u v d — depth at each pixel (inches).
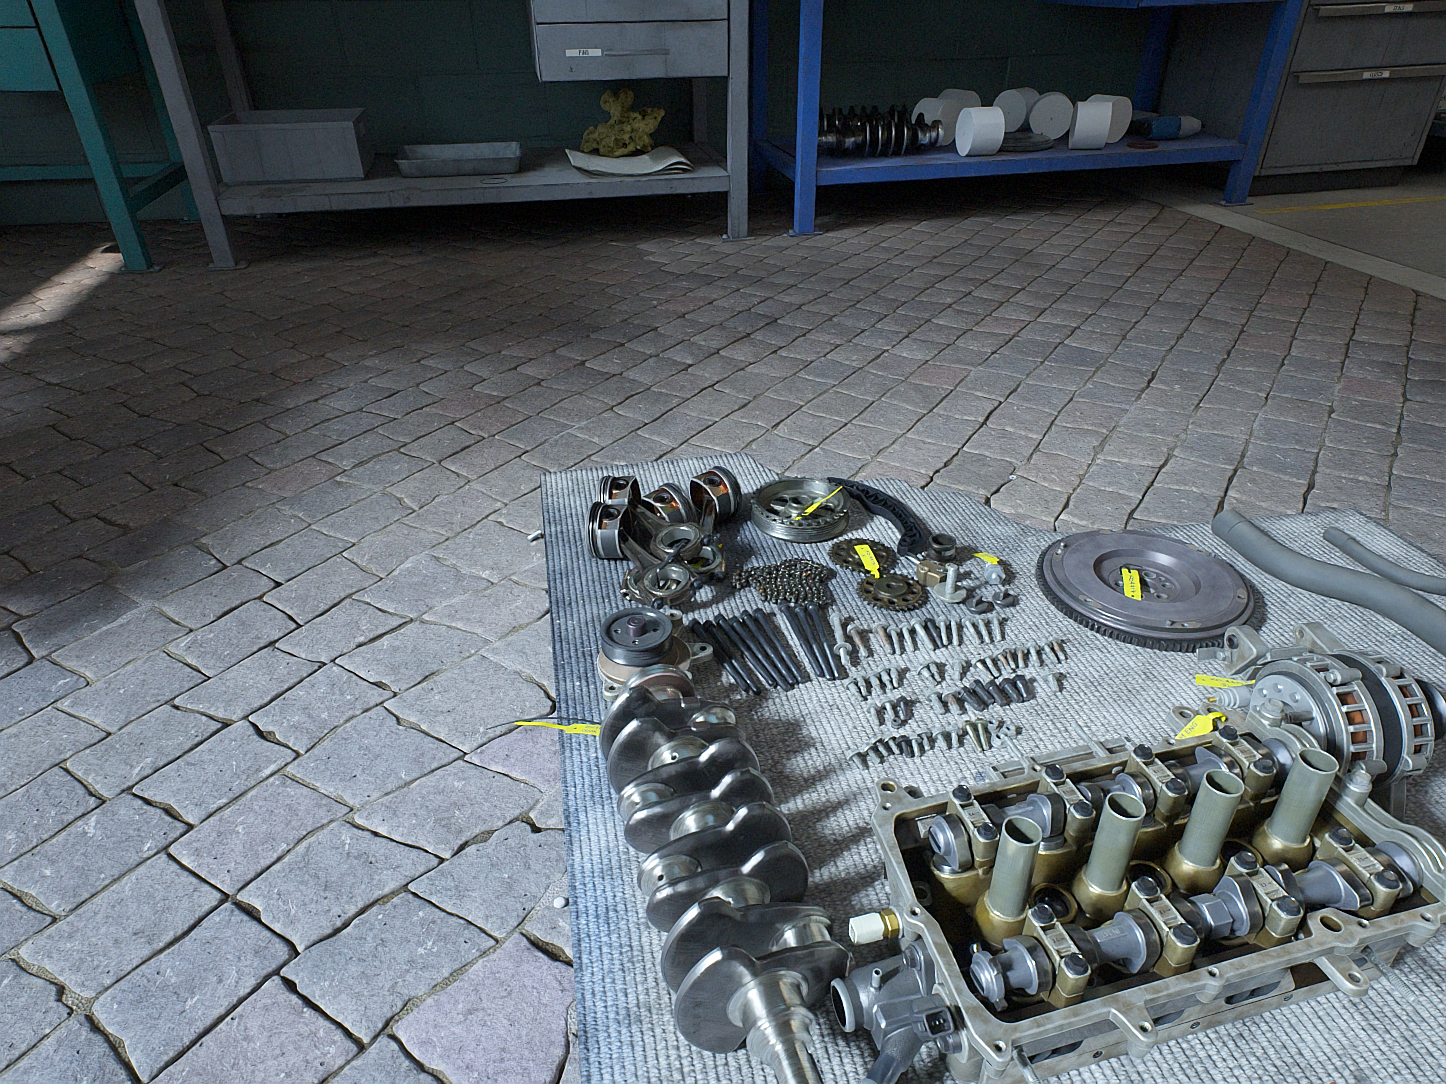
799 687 40.43
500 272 97.54
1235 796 26.03
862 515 53.02
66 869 33.07
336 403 68.26
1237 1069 26.44
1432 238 103.40
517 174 105.74
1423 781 35.60
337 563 49.78
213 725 39.18
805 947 26.07
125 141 113.88
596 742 37.69
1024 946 24.10
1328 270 93.91
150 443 62.73
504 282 94.46
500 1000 28.59
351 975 29.38
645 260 101.07
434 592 47.35
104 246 107.62
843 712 39.01
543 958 29.78
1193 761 31.18
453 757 37.42
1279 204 119.05
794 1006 24.81
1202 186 129.34
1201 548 47.69
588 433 63.46
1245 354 74.56
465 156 112.55
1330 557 48.75
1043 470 58.03
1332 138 120.16
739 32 97.06
